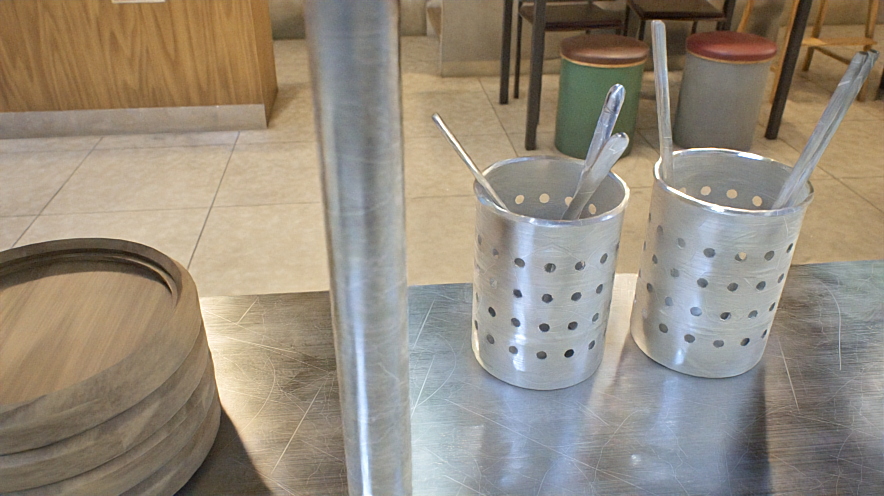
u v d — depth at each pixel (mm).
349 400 240
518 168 488
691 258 446
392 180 200
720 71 2779
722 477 410
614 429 443
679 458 423
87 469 344
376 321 220
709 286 448
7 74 2983
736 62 2735
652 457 423
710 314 458
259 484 406
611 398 467
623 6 3787
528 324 447
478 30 3774
